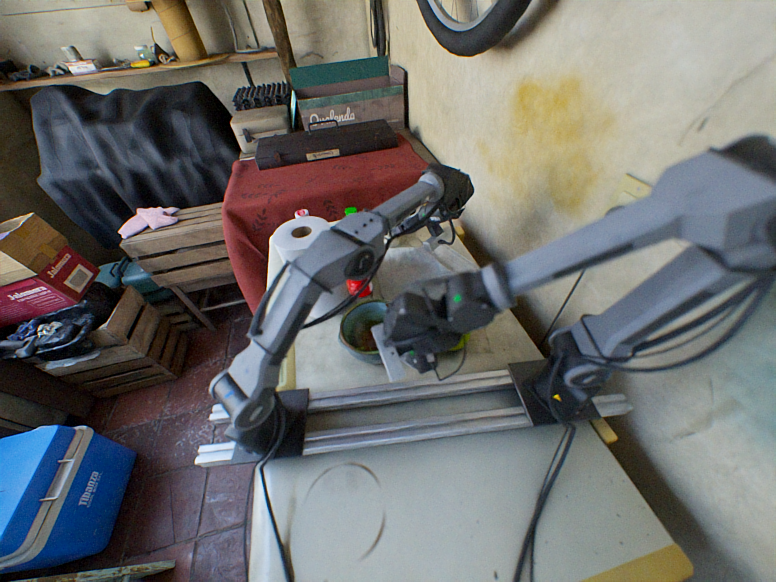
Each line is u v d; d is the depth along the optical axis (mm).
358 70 1507
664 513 566
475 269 837
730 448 429
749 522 427
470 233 1129
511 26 566
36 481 989
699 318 334
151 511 1246
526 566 414
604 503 457
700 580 525
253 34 1746
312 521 465
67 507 1054
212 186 1557
